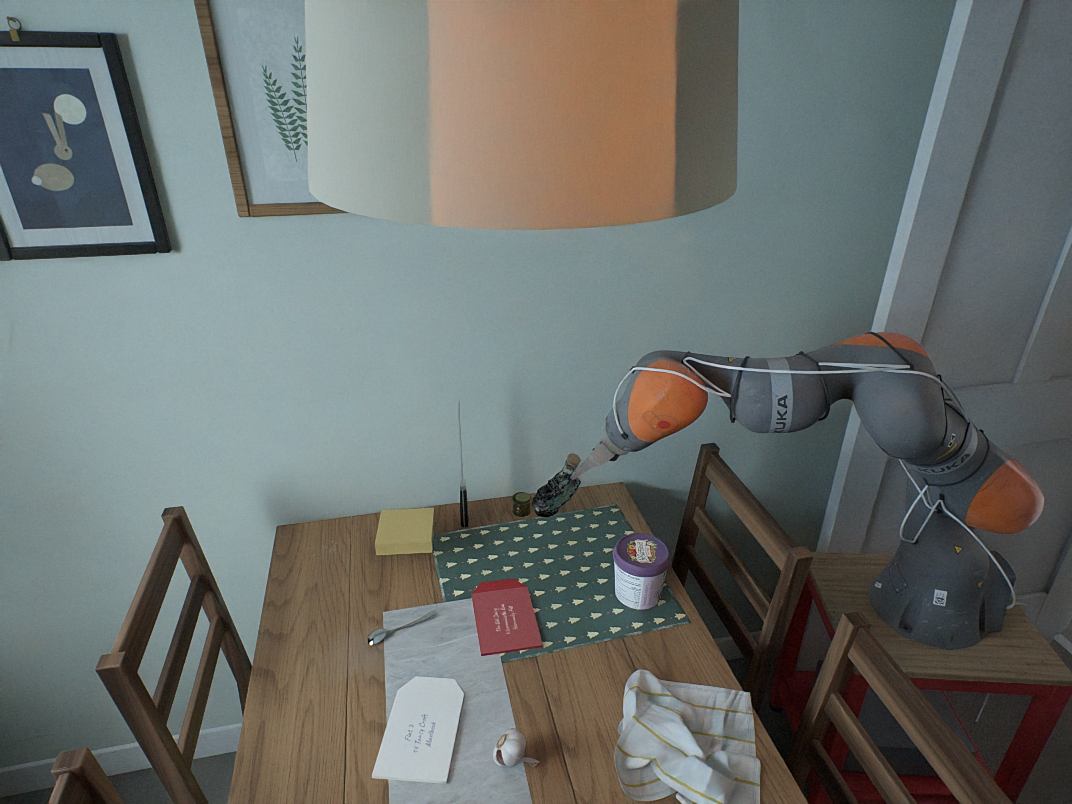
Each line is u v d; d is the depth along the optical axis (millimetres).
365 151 452
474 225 439
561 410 1677
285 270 1387
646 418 1245
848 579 1734
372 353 1507
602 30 405
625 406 1281
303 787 1075
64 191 1238
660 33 420
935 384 1170
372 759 1115
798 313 1692
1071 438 1878
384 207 457
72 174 1228
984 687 1499
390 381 1546
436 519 1653
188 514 1594
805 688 1958
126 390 1432
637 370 1287
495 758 1093
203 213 1308
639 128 433
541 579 1474
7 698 1723
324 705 1203
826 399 1207
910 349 1203
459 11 399
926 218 1453
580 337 1596
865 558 1802
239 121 1244
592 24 403
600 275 1535
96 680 1755
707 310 1634
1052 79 1384
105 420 1452
